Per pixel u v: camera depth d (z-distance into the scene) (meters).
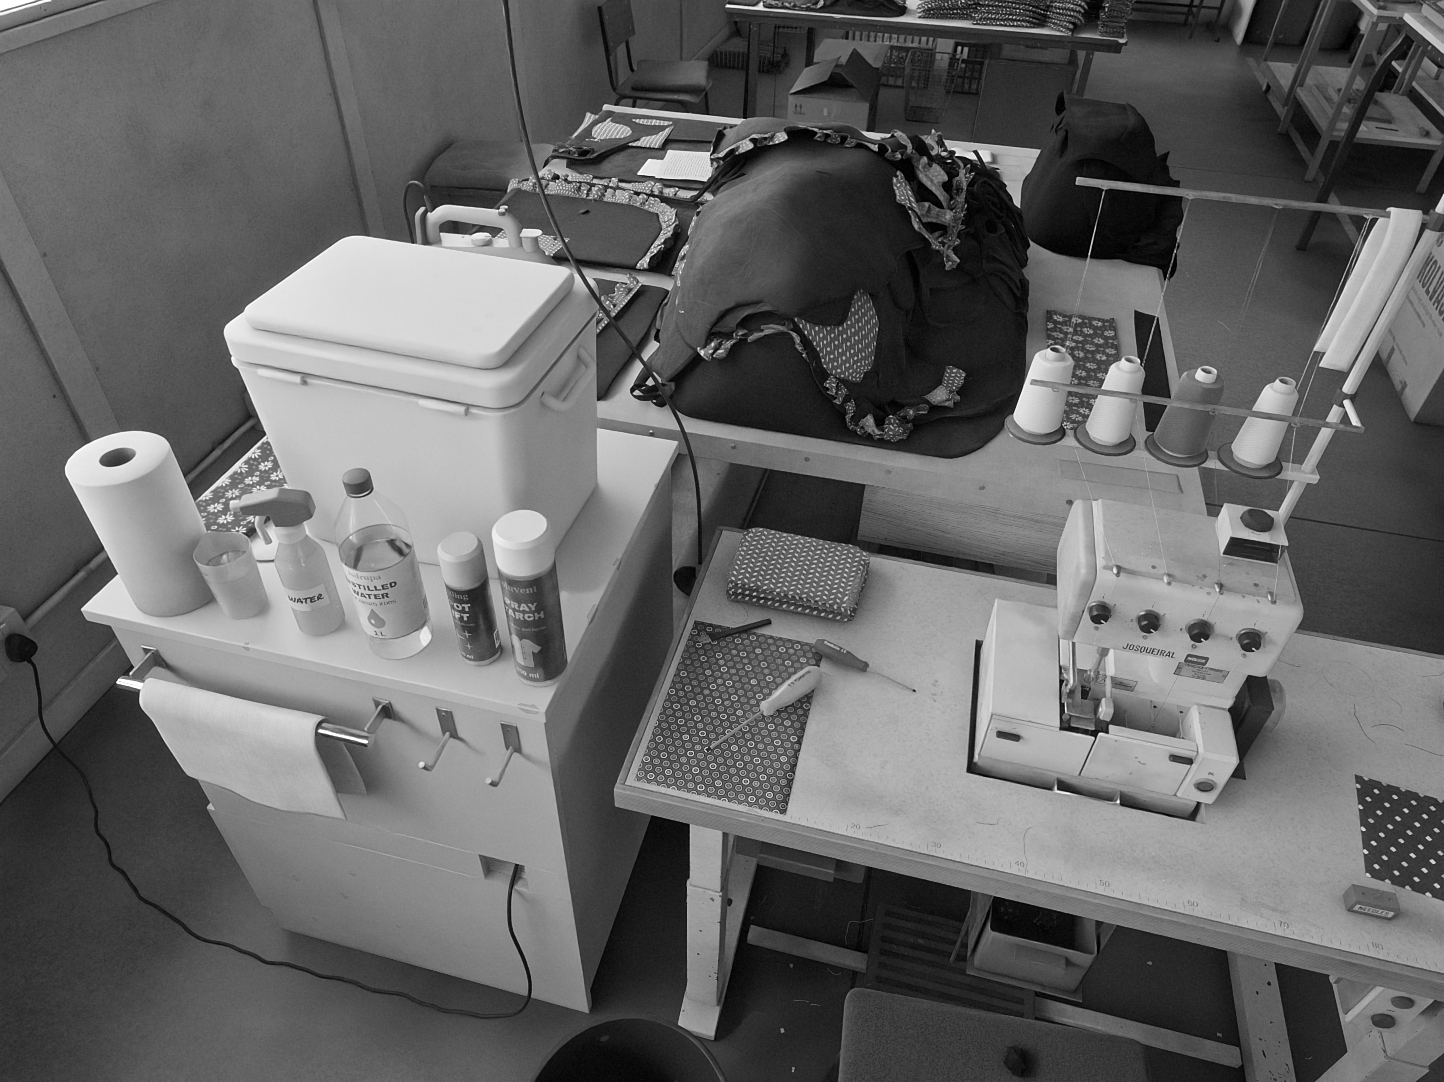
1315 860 1.186
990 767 1.294
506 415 1.134
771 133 1.710
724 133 1.852
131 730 2.217
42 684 2.130
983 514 1.661
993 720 1.234
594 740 1.458
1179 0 7.369
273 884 1.742
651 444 1.595
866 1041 1.298
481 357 1.113
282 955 1.830
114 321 2.145
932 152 1.988
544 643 1.151
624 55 4.943
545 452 1.259
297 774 1.303
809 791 1.247
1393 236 1.023
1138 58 6.666
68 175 1.970
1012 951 1.379
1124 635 1.149
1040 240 2.196
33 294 1.923
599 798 1.551
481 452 1.181
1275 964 1.856
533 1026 1.742
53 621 2.129
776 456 1.606
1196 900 1.143
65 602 2.151
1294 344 3.684
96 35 1.975
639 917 1.902
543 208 2.271
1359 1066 1.365
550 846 1.403
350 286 1.231
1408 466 3.098
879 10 3.715
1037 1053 1.291
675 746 1.295
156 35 2.119
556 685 1.203
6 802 2.068
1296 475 1.232
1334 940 1.109
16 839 2.003
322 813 1.363
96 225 2.056
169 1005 1.757
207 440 2.497
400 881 1.603
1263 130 5.568
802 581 1.485
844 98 4.713
